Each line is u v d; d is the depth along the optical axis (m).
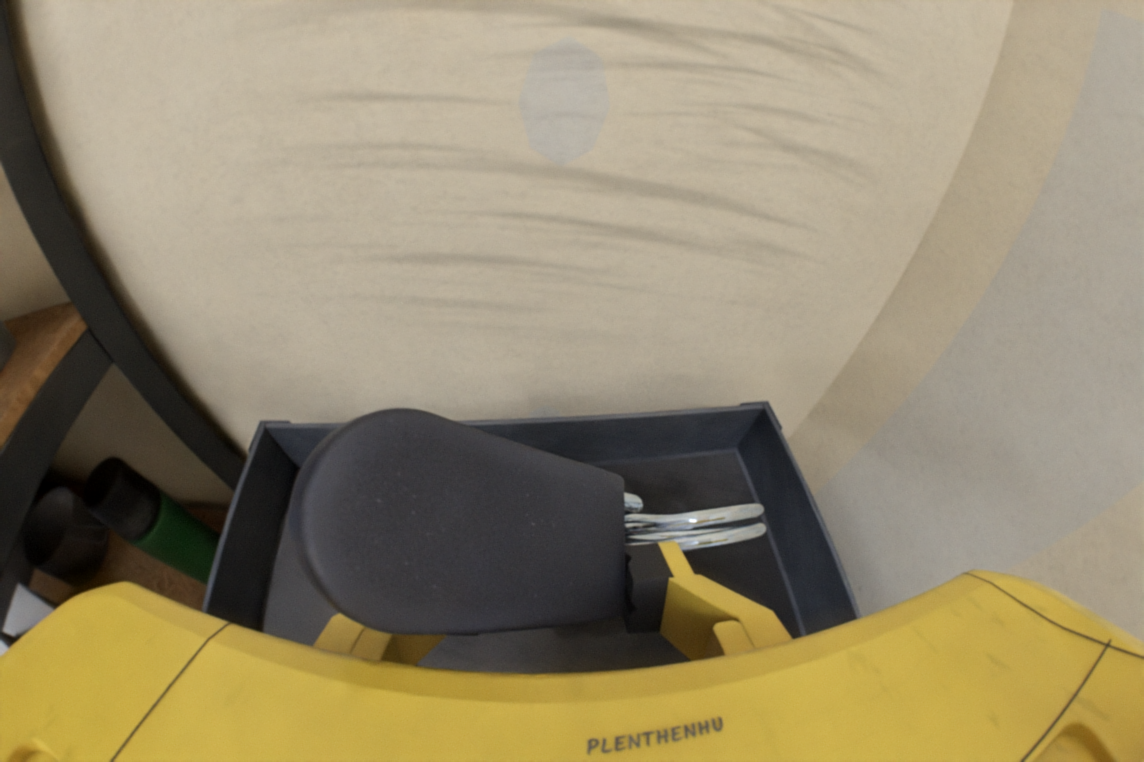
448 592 0.053
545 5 0.141
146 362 0.231
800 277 0.282
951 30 0.119
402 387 0.329
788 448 0.282
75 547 0.287
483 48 0.154
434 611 0.050
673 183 0.221
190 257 0.203
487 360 0.317
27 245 0.135
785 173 0.216
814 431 0.433
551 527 0.072
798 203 0.232
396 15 0.134
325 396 0.327
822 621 0.214
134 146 0.134
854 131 0.189
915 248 0.262
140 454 0.371
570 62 0.164
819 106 0.179
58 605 0.234
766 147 0.203
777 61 0.161
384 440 0.053
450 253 0.242
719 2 0.139
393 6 0.130
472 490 0.062
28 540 0.239
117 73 0.097
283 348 0.279
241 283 0.229
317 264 0.231
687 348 0.331
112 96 0.105
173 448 0.366
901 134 0.186
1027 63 0.097
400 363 0.308
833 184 0.220
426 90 0.166
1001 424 0.185
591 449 0.325
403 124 0.178
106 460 0.232
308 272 0.234
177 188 0.166
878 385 0.328
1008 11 0.088
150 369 0.236
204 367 0.279
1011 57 0.108
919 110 0.170
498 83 0.169
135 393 0.287
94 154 0.124
